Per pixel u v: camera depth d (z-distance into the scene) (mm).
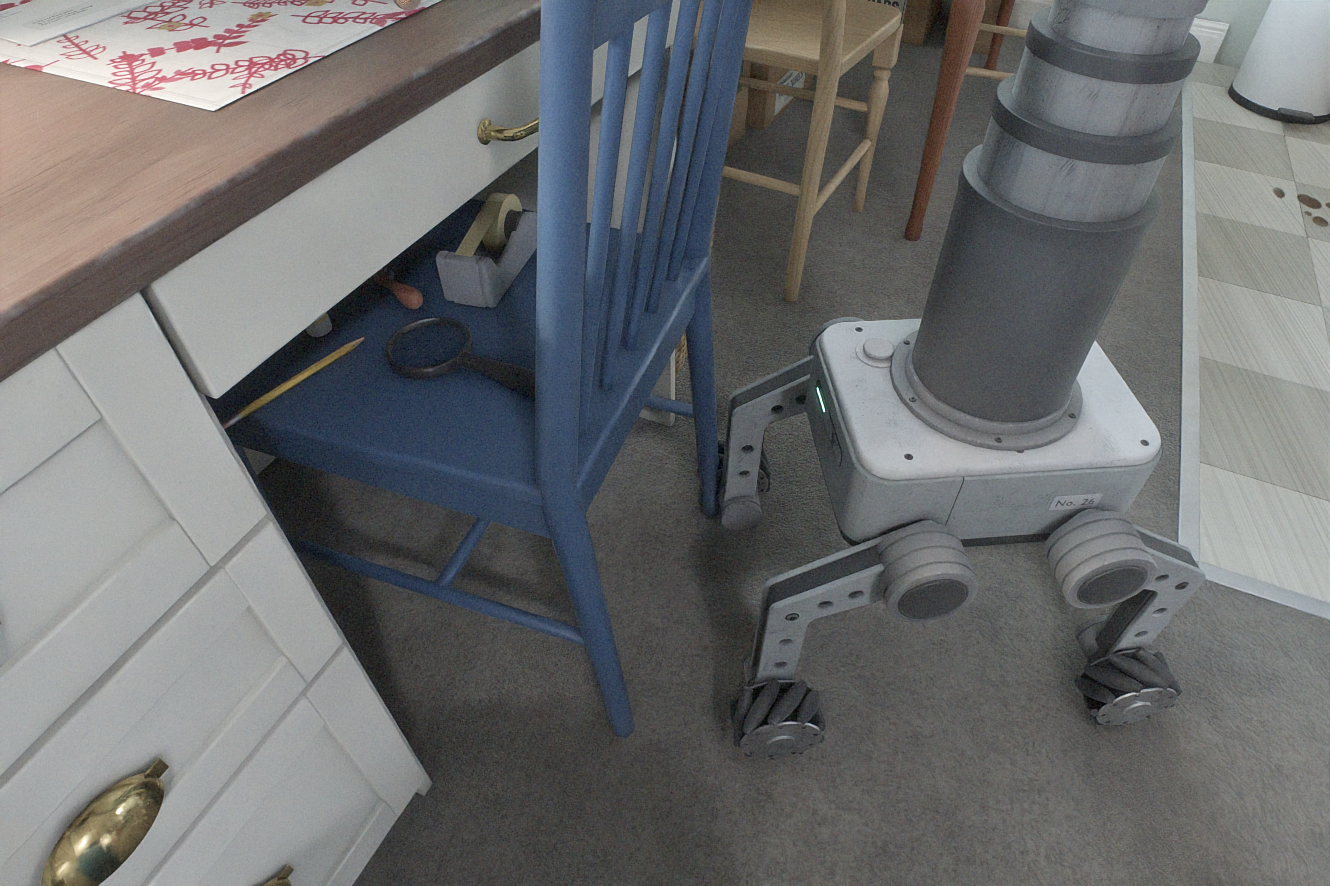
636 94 953
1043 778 933
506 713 989
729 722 983
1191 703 998
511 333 792
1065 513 801
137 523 440
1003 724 981
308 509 1214
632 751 956
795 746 921
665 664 1038
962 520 794
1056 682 1020
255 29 571
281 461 1284
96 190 406
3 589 379
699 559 1155
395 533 1184
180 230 397
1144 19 518
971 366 725
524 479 658
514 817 901
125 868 497
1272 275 1682
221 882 603
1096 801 914
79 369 375
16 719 398
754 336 1515
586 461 673
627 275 632
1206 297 1621
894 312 1572
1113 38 531
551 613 1090
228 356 455
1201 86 2414
